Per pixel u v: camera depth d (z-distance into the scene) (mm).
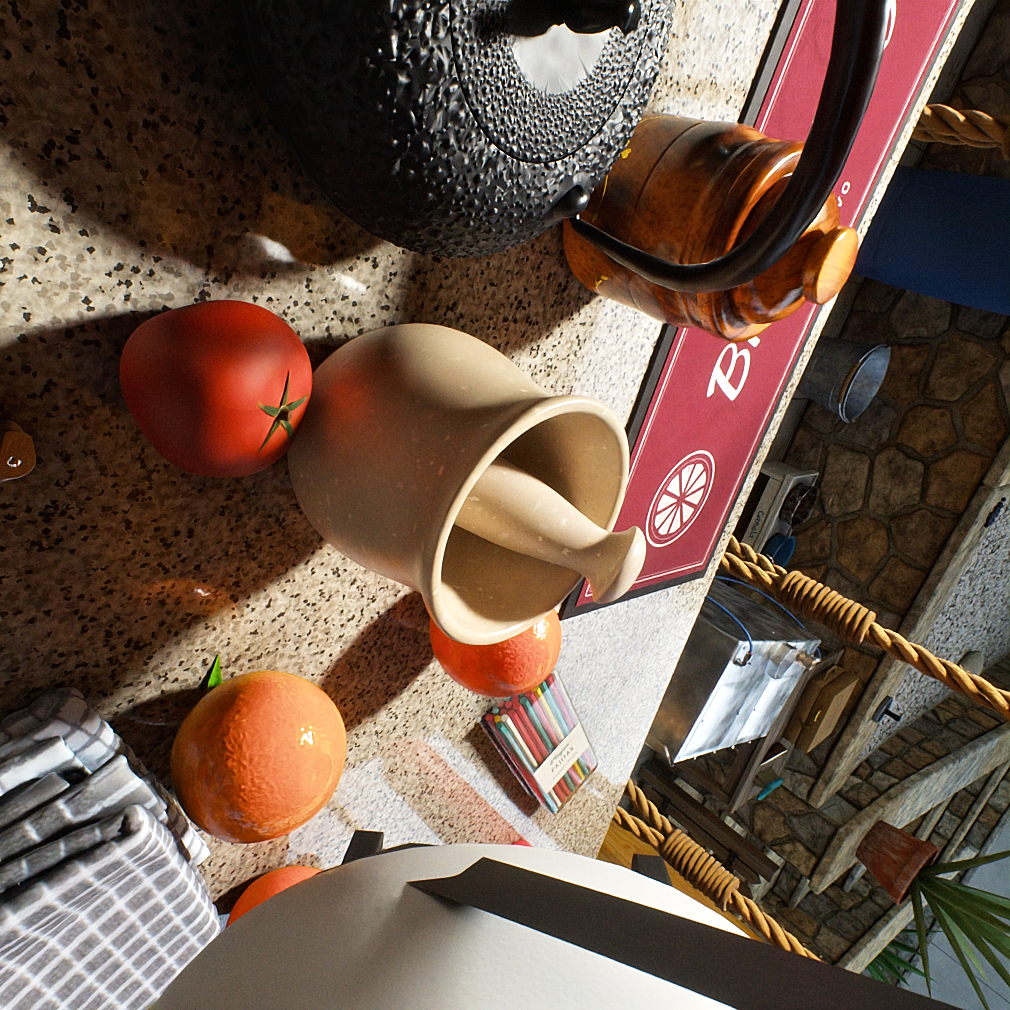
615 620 686
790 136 523
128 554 331
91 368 288
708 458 657
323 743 359
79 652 337
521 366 448
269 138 295
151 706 376
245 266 309
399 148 252
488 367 315
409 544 293
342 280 342
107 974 346
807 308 656
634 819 1136
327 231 327
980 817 6114
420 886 78
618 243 302
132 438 310
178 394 260
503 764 661
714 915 87
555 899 72
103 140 260
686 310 388
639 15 247
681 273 284
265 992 68
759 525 3107
